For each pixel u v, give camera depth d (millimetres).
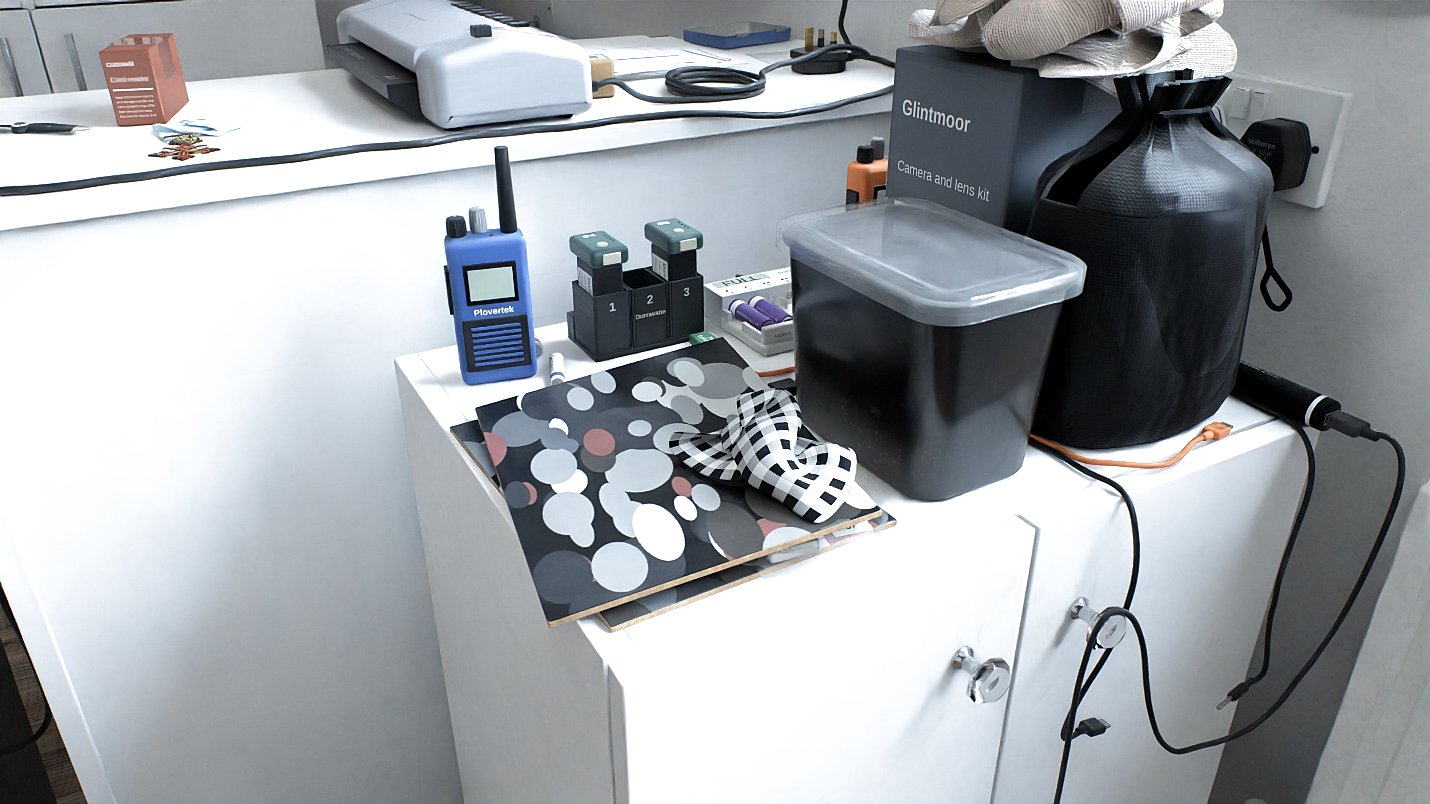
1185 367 645
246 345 801
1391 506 657
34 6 1737
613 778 536
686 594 534
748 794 563
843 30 1176
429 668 1010
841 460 572
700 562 530
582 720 556
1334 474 843
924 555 572
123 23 1790
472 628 771
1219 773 1019
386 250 824
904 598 560
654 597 532
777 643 525
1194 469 652
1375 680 764
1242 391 728
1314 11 773
